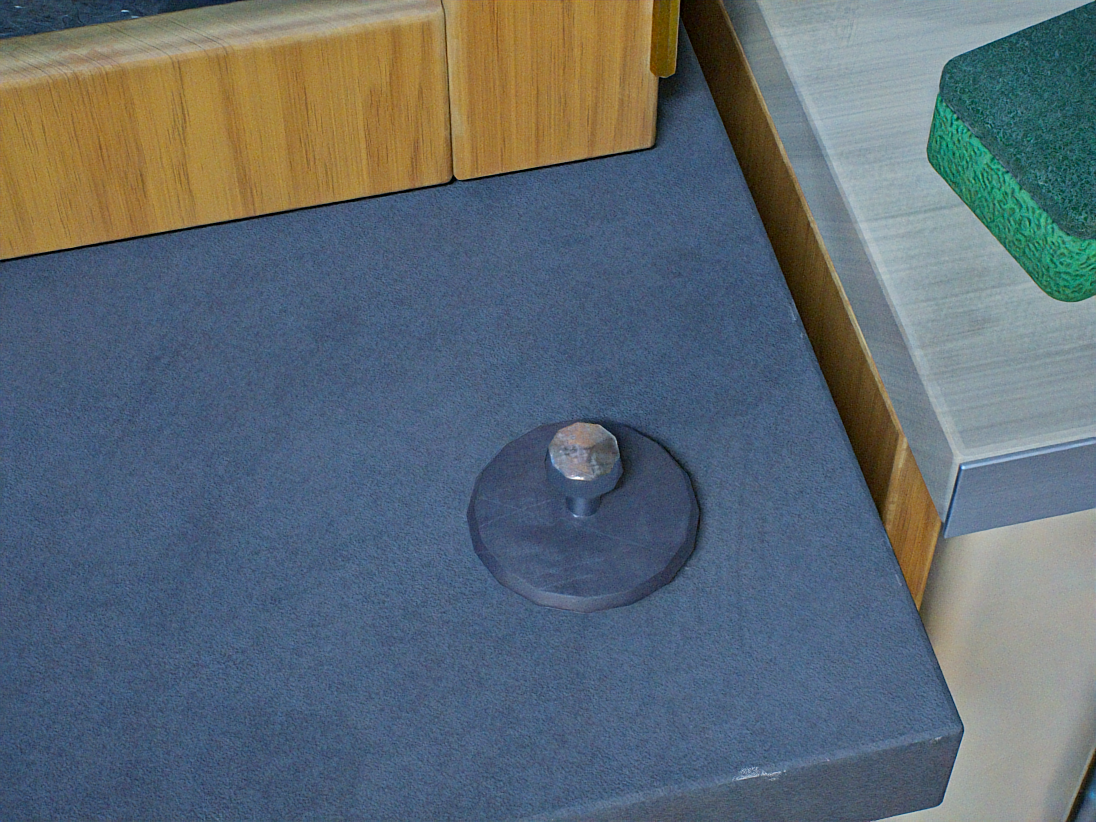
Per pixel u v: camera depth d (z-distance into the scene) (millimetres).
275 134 533
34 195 530
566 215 560
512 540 484
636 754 464
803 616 485
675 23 529
